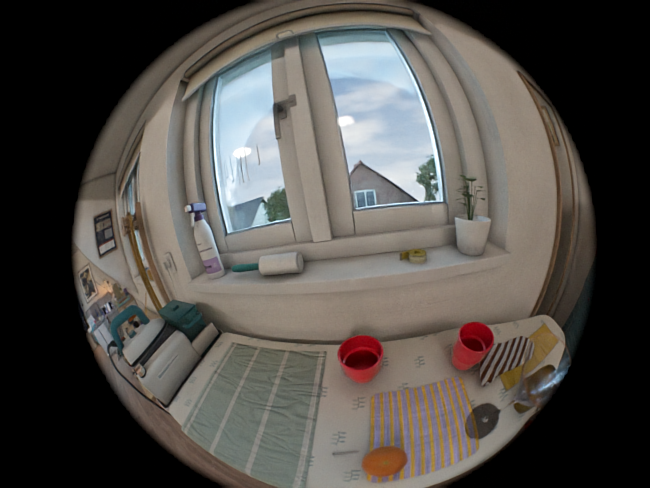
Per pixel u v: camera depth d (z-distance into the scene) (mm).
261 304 409
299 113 306
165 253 423
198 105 292
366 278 309
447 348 265
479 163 282
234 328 480
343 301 370
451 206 369
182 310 344
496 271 294
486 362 168
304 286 332
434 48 134
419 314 361
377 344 257
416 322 371
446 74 186
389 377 247
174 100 195
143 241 372
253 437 121
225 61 177
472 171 296
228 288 370
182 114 278
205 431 88
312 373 285
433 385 195
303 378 273
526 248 252
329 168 381
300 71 251
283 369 297
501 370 131
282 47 216
